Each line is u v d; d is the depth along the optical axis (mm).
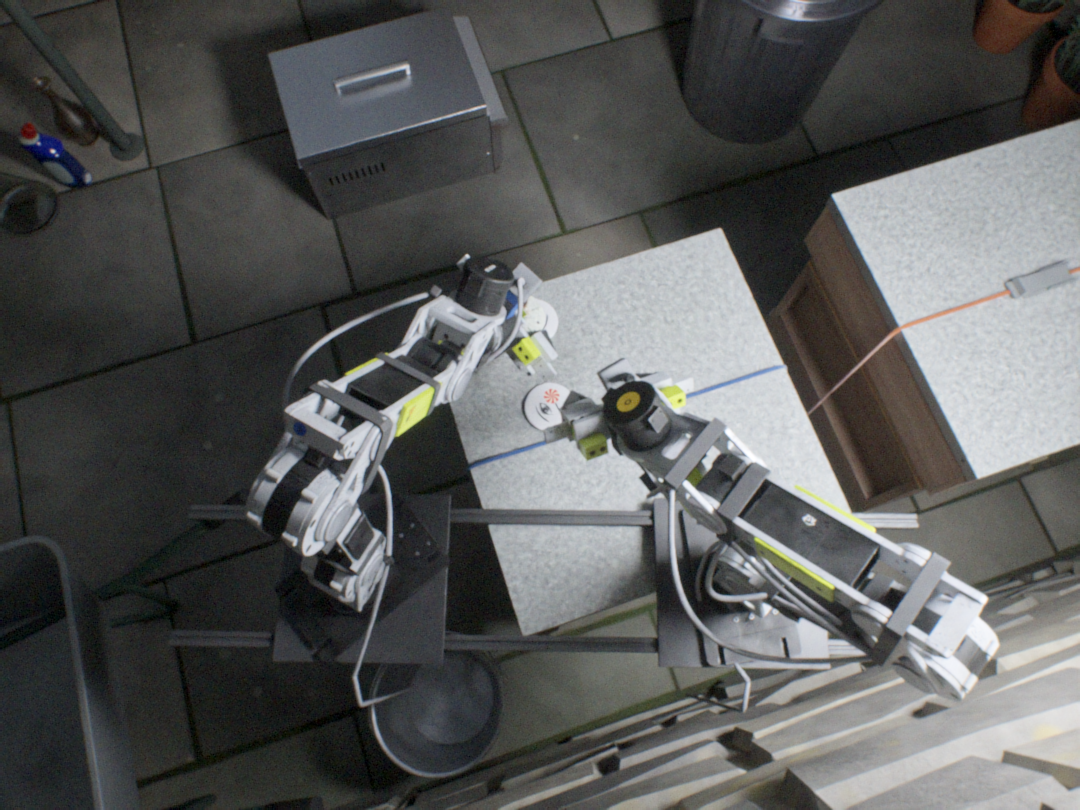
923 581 678
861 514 1100
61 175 2215
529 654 1886
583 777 1228
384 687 1669
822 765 788
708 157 2312
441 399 879
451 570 1947
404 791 1750
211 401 2084
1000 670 998
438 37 2070
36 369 2113
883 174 2292
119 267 2207
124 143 2284
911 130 2344
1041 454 1147
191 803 1770
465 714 1840
